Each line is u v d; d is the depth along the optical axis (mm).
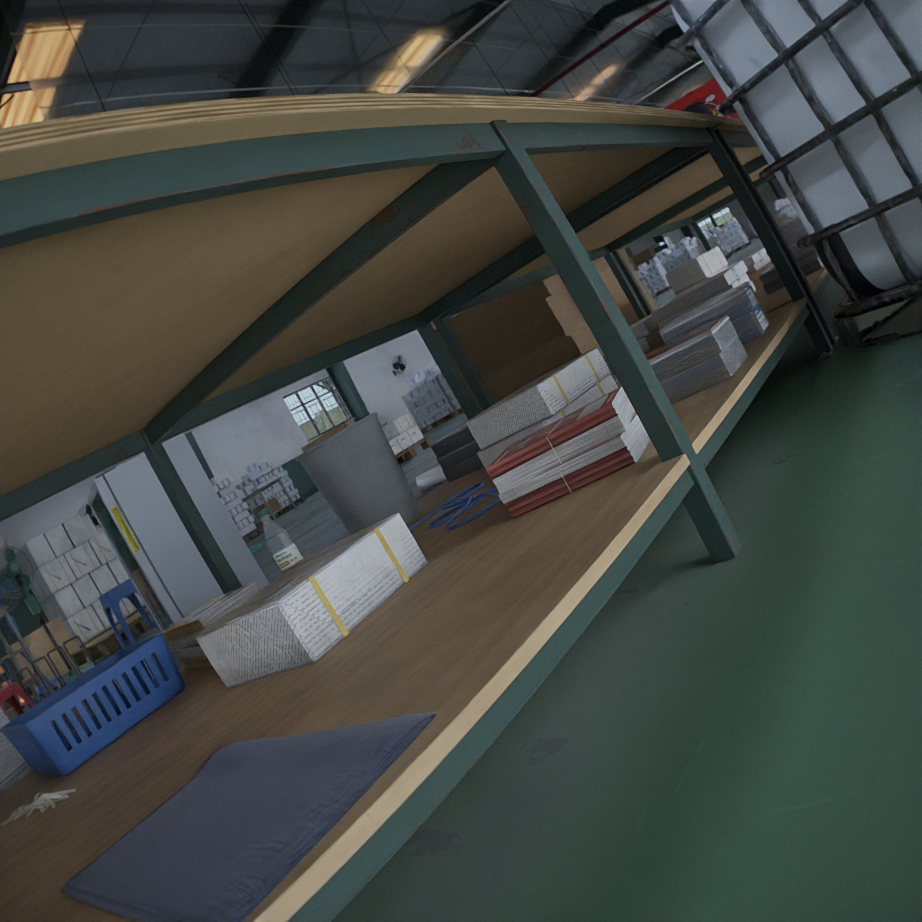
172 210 761
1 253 598
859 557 866
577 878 596
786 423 1645
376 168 857
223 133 662
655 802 649
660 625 1036
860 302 1807
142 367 1302
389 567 1292
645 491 1017
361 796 559
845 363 1839
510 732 965
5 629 6427
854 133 1531
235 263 1069
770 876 471
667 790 657
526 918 572
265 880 474
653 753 734
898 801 460
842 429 1368
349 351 2484
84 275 773
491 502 1648
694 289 2882
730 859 515
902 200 1478
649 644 997
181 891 502
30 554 7196
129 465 3001
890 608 717
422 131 928
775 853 492
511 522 1321
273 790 645
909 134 1389
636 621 1098
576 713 919
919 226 1508
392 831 547
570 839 662
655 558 1315
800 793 542
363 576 1236
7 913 603
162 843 630
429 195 1173
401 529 1356
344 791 573
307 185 931
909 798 455
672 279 4353
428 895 677
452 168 1134
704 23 1699
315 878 477
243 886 474
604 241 3898
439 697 695
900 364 1527
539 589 860
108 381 1246
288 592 1111
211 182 649
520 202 1088
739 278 3013
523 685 709
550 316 4084
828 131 1562
